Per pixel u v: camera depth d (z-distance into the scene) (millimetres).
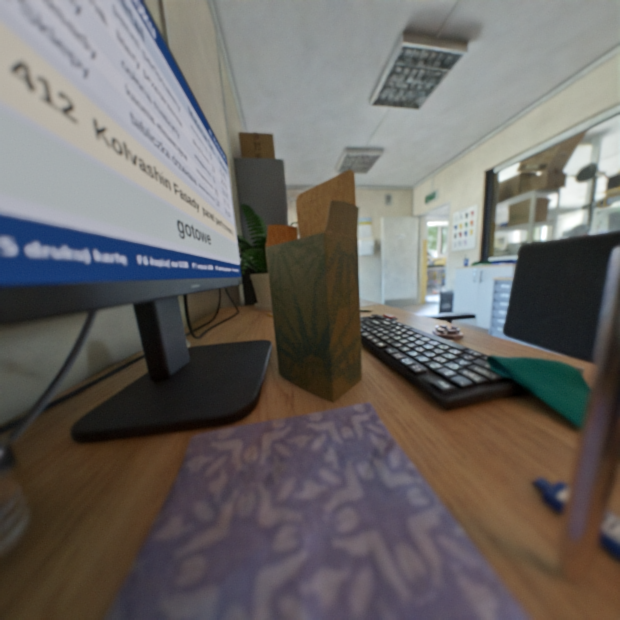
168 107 234
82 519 115
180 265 235
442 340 317
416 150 2982
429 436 160
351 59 1628
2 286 86
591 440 69
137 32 186
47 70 109
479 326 2736
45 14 108
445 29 1444
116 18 161
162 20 621
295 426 170
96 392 259
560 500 103
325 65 1665
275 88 1846
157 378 253
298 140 2600
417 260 4391
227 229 436
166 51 237
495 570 85
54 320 267
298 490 122
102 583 89
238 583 84
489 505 110
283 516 109
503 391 193
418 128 2505
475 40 1525
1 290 86
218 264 362
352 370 233
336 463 138
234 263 469
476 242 3028
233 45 1470
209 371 276
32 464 154
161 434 180
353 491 119
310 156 2976
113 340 357
